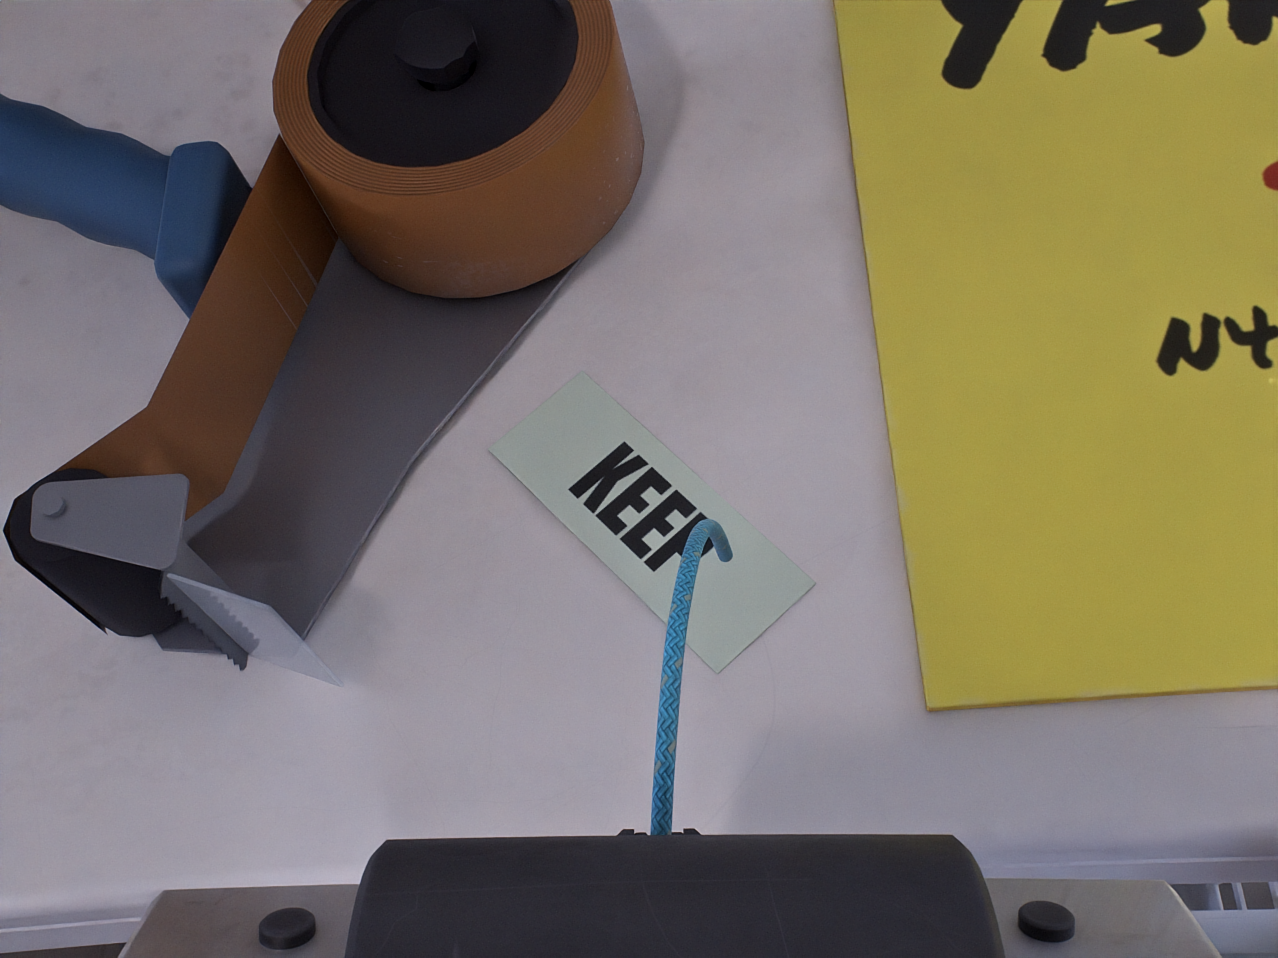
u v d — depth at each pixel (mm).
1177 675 400
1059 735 400
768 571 428
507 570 439
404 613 437
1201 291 450
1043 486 428
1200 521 418
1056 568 416
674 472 446
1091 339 447
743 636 420
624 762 410
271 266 458
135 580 412
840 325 464
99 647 443
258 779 420
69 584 403
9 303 503
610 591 433
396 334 476
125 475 424
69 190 474
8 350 495
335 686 429
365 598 441
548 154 432
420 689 426
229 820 415
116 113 535
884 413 449
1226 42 489
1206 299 449
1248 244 455
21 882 415
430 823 408
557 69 450
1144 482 425
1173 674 400
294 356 478
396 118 452
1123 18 499
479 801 409
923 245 469
